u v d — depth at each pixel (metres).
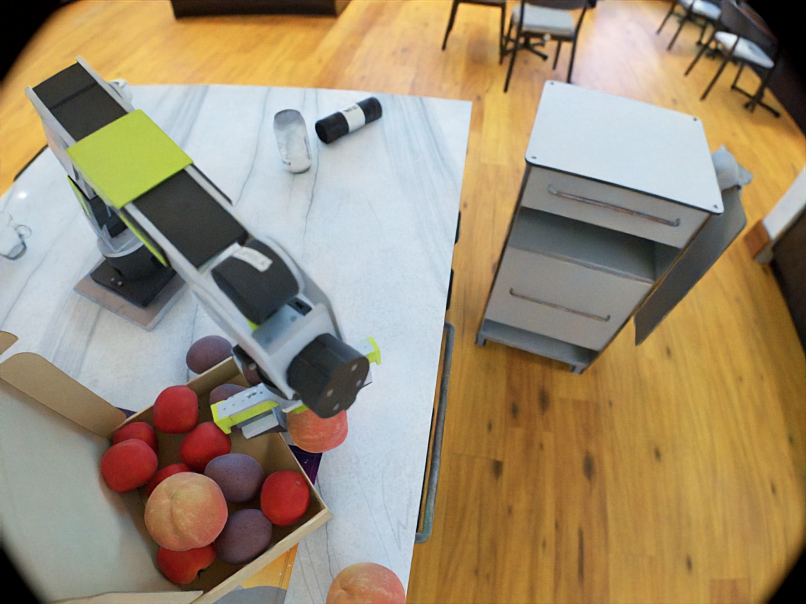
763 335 1.651
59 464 0.361
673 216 0.869
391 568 0.459
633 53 3.326
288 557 0.462
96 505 0.381
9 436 0.306
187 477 0.407
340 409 0.345
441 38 3.327
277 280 0.294
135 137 0.298
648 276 1.044
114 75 3.054
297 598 0.438
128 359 0.610
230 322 0.272
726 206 0.932
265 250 0.293
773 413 1.442
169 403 0.484
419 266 0.722
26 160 2.392
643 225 0.917
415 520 0.490
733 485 1.294
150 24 3.751
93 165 0.281
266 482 0.464
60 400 0.408
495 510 1.271
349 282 0.700
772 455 1.347
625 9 4.097
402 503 0.501
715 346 1.619
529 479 1.326
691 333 1.655
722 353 1.599
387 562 0.463
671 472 1.329
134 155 0.293
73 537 0.312
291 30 3.446
